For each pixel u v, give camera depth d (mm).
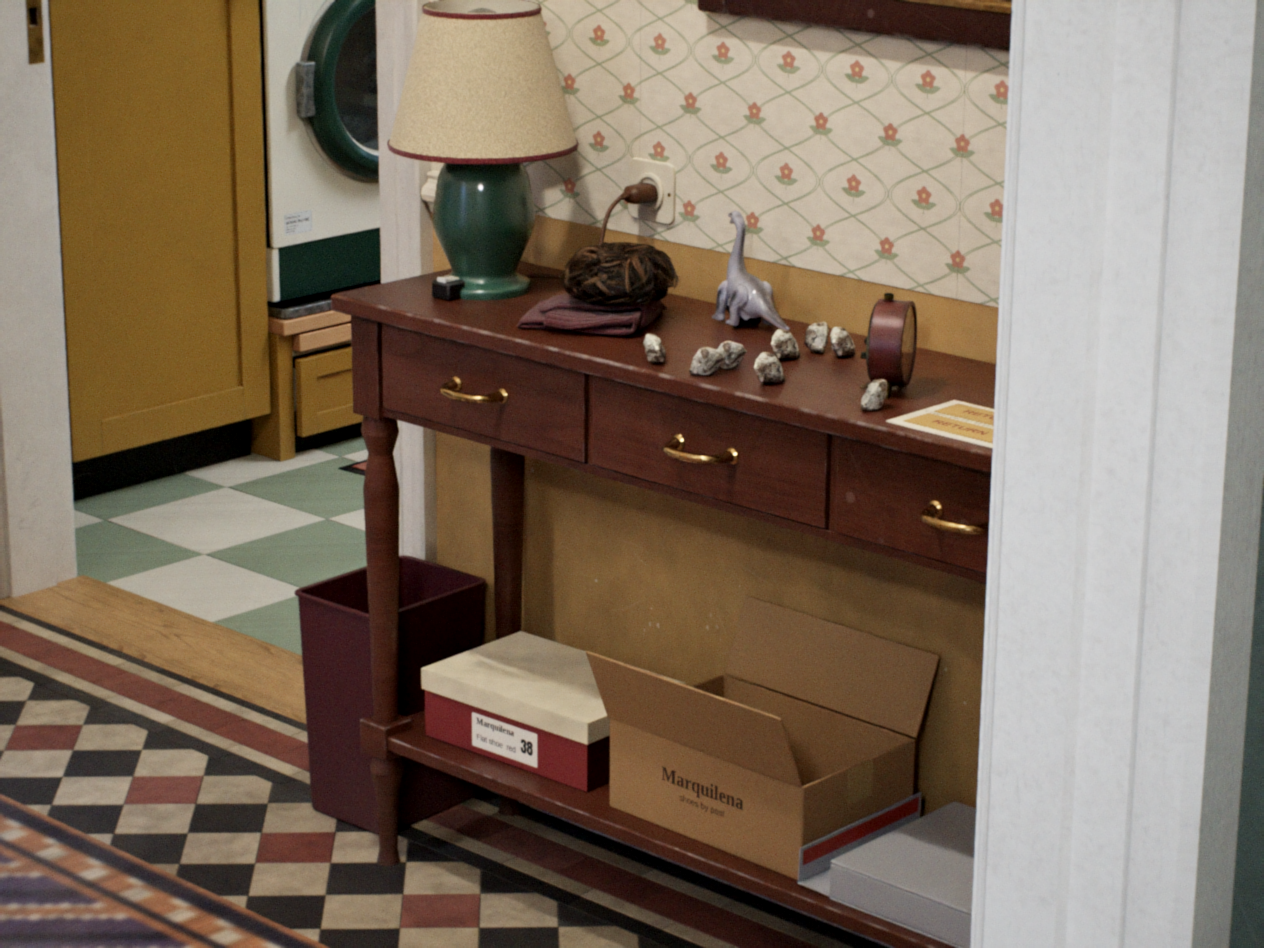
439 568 4234
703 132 3750
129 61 5474
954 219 3499
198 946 3781
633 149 3842
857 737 3706
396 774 3998
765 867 3565
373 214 6036
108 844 4100
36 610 5044
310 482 5800
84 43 5389
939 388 3371
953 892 3377
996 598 963
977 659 3620
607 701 3681
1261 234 871
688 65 3743
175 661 4805
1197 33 853
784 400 3316
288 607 5078
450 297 3776
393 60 4098
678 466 3468
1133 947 941
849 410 3277
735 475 3406
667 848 3628
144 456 5776
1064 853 962
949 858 3469
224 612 5051
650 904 3924
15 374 5014
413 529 4273
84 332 5516
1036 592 945
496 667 3948
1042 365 924
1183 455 887
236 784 4314
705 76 3727
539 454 3640
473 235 3754
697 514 3903
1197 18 852
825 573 3766
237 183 5719
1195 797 915
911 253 3555
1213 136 856
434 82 3683
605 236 3913
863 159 3576
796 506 3350
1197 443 883
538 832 4152
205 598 5121
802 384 3385
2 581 5104
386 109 4129
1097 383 916
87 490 5687
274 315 5866
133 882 3969
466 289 3785
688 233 3805
